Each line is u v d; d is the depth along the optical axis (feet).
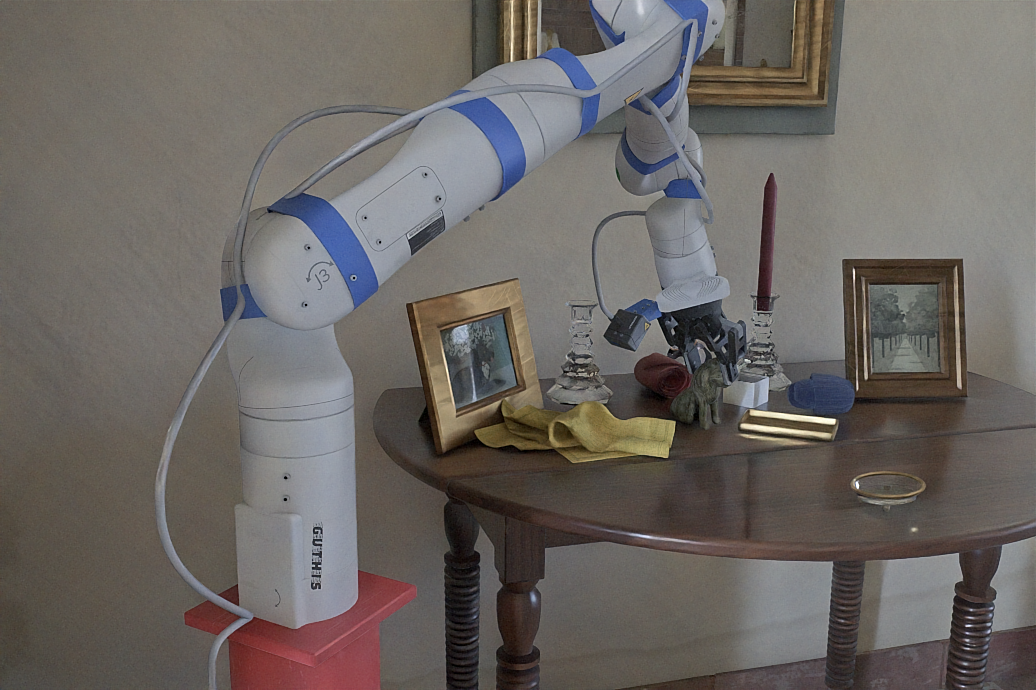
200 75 4.953
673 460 4.355
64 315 5.010
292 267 2.533
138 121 4.919
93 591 5.332
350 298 2.644
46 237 4.913
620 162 4.131
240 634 2.756
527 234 5.583
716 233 5.900
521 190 5.522
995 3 6.094
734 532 3.631
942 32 6.036
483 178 2.798
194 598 5.491
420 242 2.744
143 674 5.500
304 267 2.545
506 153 2.802
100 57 4.815
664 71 3.112
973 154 6.273
